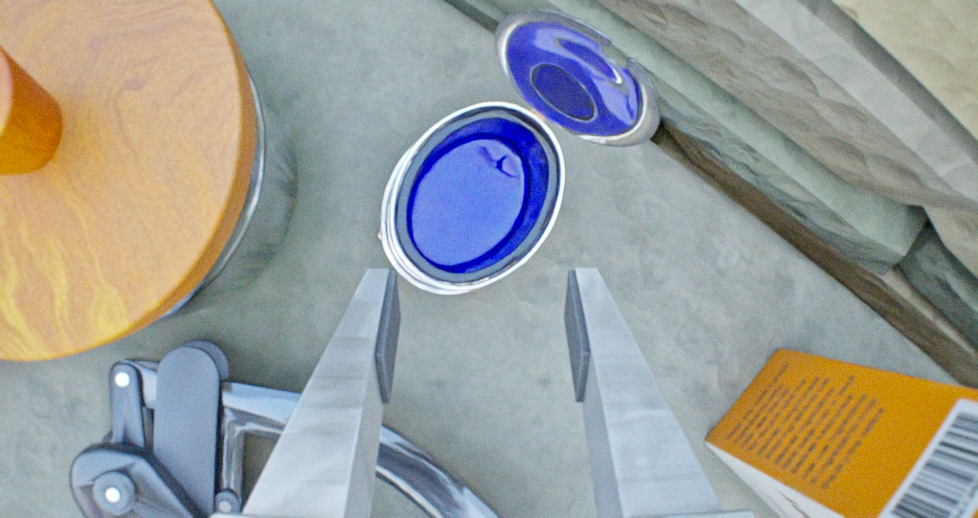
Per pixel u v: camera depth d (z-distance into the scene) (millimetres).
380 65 251
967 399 171
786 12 187
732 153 296
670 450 126
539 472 262
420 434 254
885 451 185
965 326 331
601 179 266
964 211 245
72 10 127
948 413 174
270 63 244
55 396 230
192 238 133
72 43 128
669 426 132
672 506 116
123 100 130
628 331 156
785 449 226
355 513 125
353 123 249
